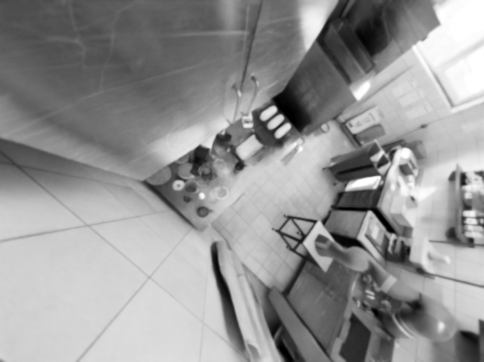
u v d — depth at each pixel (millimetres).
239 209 1915
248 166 1164
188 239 692
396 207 1857
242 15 221
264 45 321
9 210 199
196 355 251
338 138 3203
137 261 315
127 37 145
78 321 167
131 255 315
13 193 221
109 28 132
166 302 290
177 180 927
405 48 1129
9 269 156
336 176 2663
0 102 120
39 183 273
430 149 2666
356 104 2994
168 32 168
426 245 1461
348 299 1305
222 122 493
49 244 206
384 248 1834
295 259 2103
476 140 2216
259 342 373
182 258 492
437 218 1798
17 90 121
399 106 2557
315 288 1611
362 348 1292
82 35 123
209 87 298
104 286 220
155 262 361
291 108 1501
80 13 114
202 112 354
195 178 975
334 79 1059
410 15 1018
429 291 1387
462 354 1047
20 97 126
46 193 268
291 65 541
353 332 1412
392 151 2608
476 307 1150
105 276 233
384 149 3214
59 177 328
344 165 2366
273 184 2224
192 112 324
